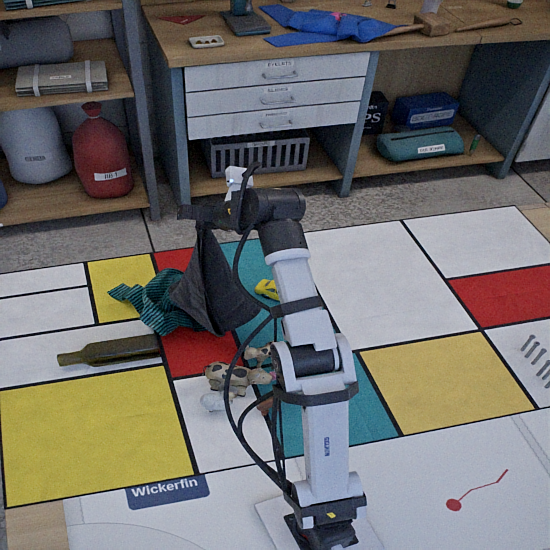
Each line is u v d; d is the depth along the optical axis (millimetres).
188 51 2115
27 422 1180
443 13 2375
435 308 1384
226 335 1328
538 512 1061
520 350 1304
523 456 1136
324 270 1463
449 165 2854
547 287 1431
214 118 2332
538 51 2485
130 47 2034
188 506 1070
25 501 1072
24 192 2714
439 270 1466
